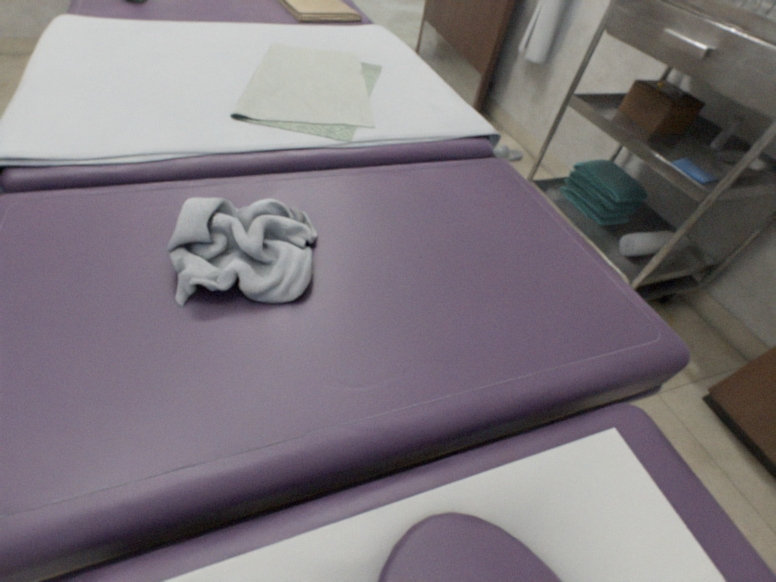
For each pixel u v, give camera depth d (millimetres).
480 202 543
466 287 433
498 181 584
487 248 481
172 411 307
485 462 311
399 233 479
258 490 288
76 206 443
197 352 343
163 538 291
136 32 779
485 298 426
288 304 389
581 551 277
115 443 287
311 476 300
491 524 270
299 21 943
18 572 250
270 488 291
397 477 303
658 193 1520
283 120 614
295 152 570
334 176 542
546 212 546
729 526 302
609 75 1623
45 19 2086
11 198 439
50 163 484
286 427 310
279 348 355
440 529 262
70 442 284
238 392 324
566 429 340
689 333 1387
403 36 3141
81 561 272
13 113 528
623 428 344
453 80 2385
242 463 289
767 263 1243
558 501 297
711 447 1109
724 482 1047
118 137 534
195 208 394
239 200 484
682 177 1030
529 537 279
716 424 1159
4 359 318
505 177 594
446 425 332
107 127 548
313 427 312
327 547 261
